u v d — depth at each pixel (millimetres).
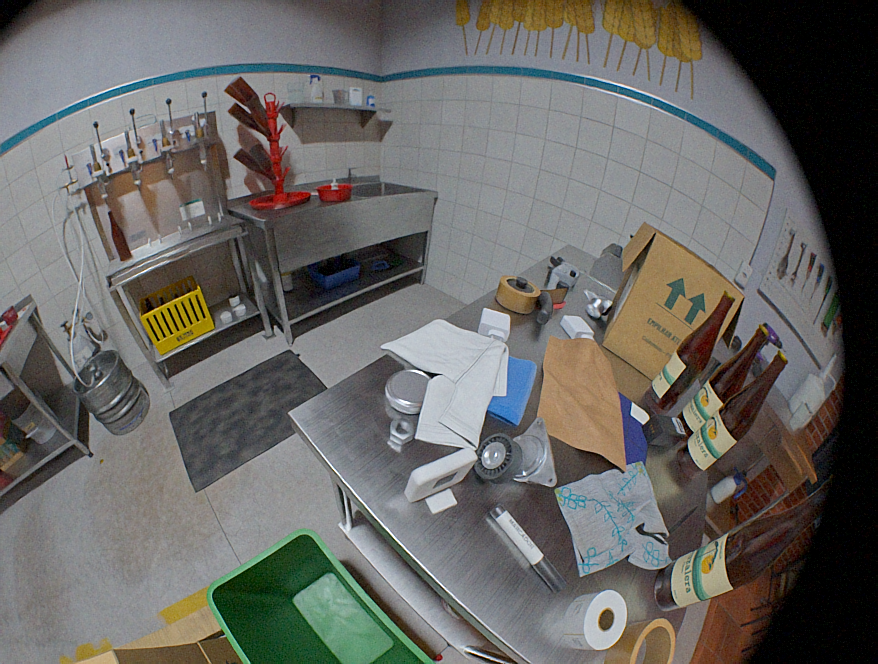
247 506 1076
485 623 193
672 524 204
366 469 334
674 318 329
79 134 660
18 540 639
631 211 877
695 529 178
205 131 980
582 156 938
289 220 1293
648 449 306
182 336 1503
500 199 1514
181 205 1315
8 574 452
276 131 1205
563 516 265
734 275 463
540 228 1403
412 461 340
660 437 289
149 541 899
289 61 1117
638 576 176
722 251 488
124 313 1130
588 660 125
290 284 1927
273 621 534
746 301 431
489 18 682
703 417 249
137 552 849
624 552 201
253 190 1628
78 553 753
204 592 786
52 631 387
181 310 1415
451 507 293
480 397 384
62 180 745
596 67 513
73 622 487
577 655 135
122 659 177
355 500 319
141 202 1135
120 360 1224
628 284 455
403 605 791
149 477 1129
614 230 1018
